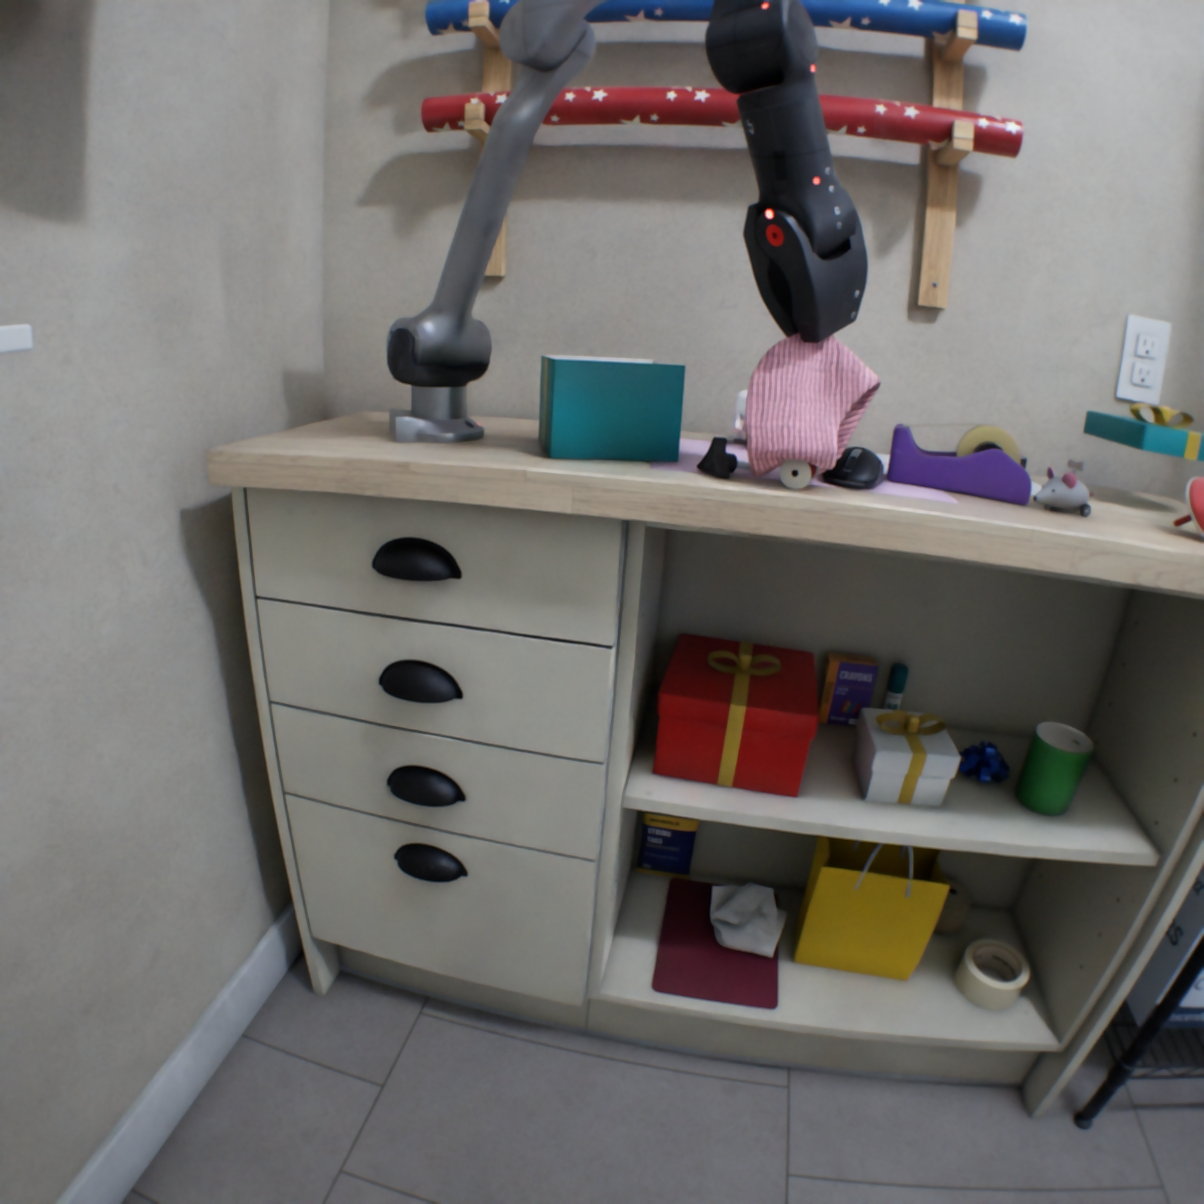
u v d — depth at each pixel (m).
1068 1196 0.708
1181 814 0.667
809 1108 0.907
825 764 0.898
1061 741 0.807
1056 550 0.555
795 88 0.453
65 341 0.597
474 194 0.670
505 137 0.629
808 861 1.126
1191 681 0.690
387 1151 0.834
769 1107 0.914
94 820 0.705
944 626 0.944
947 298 0.816
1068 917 0.876
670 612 1.038
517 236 0.937
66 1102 0.638
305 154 0.911
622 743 0.794
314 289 1.008
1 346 0.402
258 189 0.832
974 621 0.930
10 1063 0.567
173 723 0.834
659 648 1.061
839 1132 0.864
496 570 0.737
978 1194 0.741
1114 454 0.832
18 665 0.595
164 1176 0.743
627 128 0.852
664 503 0.631
